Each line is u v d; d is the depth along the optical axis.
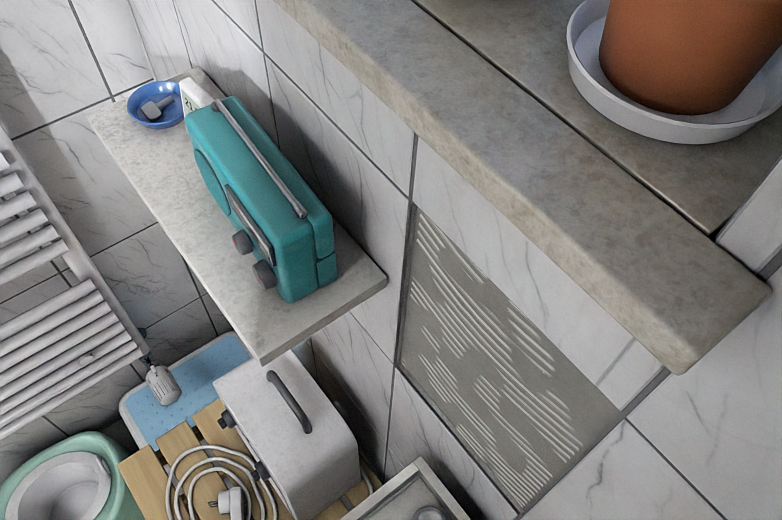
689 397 0.318
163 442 1.115
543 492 0.568
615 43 0.280
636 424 0.371
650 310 0.234
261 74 0.581
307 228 0.488
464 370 0.572
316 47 0.459
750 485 0.315
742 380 0.282
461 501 0.781
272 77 0.562
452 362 0.586
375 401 0.882
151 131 0.669
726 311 0.234
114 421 1.583
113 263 1.189
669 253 0.248
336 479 0.970
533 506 0.588
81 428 1.513
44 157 0.939
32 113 0.880
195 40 0.696
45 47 0.828
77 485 1.452
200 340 1.577
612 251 0.248
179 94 0.693
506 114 0.288
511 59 0.309
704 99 0.274
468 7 0.331
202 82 0.713
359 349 0.807
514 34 0.320
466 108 0.289
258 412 0.910
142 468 1.089
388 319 0.647
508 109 0.290
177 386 1.315
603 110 0.285
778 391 0.268
